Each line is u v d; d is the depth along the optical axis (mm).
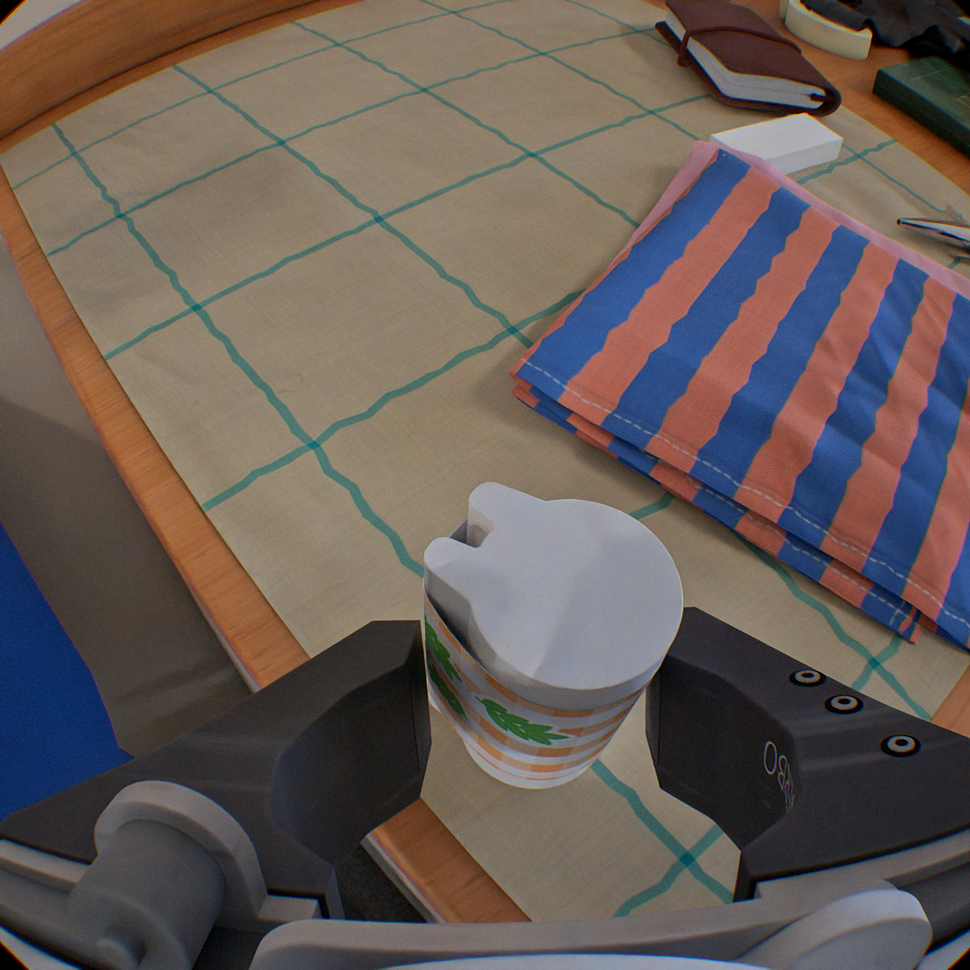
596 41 345
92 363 216
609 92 313
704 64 321
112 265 240
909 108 337
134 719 789
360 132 285
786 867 67
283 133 285
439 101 301
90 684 523
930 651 176
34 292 234
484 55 328
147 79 319
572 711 113
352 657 129
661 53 342
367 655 129
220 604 177
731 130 280
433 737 162
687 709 120
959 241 264
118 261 241
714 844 150
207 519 189
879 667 174
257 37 342
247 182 265
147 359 217
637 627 112
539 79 316
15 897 62
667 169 280
